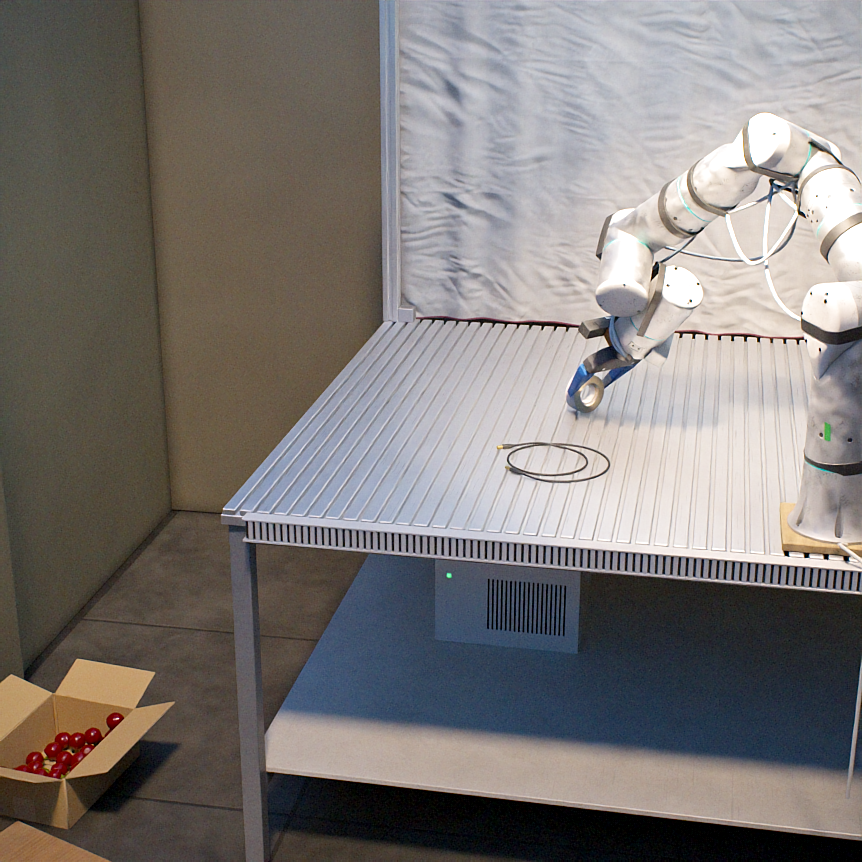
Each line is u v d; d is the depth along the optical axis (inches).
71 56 143.04
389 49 137.62
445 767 109.60
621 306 108.50
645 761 110.37
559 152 140.03
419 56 139.10
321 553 167.44
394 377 129.05
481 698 119.17
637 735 113.84
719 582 93.93
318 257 164.97
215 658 143.99
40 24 136.00
